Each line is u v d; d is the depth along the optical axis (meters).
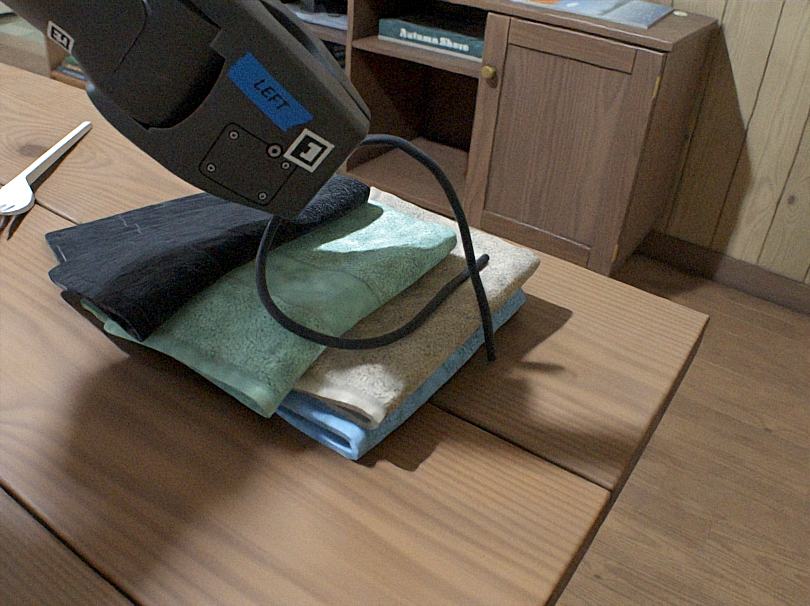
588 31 1.493
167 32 0.297
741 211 1.913
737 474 1.400
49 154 0.585
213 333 0.364
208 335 0.364
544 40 1.549
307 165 0.342
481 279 0.420
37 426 0.344
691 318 0.470
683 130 1.856
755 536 1.268
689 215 2.003
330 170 0.348
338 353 0.363
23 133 0.648
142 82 0.309
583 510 0.329
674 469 1.402
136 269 0.391
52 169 0.586
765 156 1.815
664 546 1.241
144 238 0.463
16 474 0.317
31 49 3.486
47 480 0.316
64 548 0.288
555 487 0.340
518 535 0.315
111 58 0.303
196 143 0.327
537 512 0.326
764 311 1.920
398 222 0.442
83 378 0.376
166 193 0.562
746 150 1.837
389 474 0.339
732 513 1.313
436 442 0.359
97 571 0.285
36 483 0.314
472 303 0.401
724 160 1.882
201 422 0.357
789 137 1.760
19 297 0.432
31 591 0.268
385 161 2.143
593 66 1.520
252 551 0.297
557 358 0.423
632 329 0.454
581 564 1.200
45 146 0.625
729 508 1.323
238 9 0.298
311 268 0.399
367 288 0.381
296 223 0.412
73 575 0.277
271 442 0.350
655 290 1.966
